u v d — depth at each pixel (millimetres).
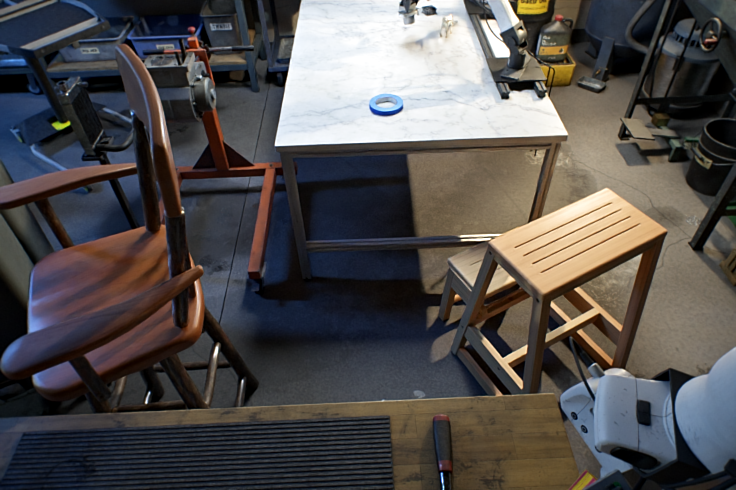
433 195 2680
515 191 2683
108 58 3379
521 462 823
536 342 1454
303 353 2030
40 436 873
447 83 2043
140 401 1905
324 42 2337
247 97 3442
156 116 918
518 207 2595
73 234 2551
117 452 850
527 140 1783
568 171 2787
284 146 1779
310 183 2780
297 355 2025
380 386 1920
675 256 2332
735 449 354
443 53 2227
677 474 388
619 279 2247
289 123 1872
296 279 2302
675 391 412
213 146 2521
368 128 1834
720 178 2520
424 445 847
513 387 1679
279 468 825
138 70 1040
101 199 2736
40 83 2902
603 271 1445
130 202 2712
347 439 855
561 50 3286
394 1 2653
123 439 865
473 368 1901
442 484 792
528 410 885
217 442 858
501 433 858
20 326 1624
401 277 2293
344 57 2227
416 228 2510
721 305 2133
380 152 1817
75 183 1289
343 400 1885
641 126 2794
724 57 2304
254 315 2168
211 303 2220
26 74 3430
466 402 898
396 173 2819
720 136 2620
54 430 884
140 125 1227
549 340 1762
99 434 873
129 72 1095
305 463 828
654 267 1570
